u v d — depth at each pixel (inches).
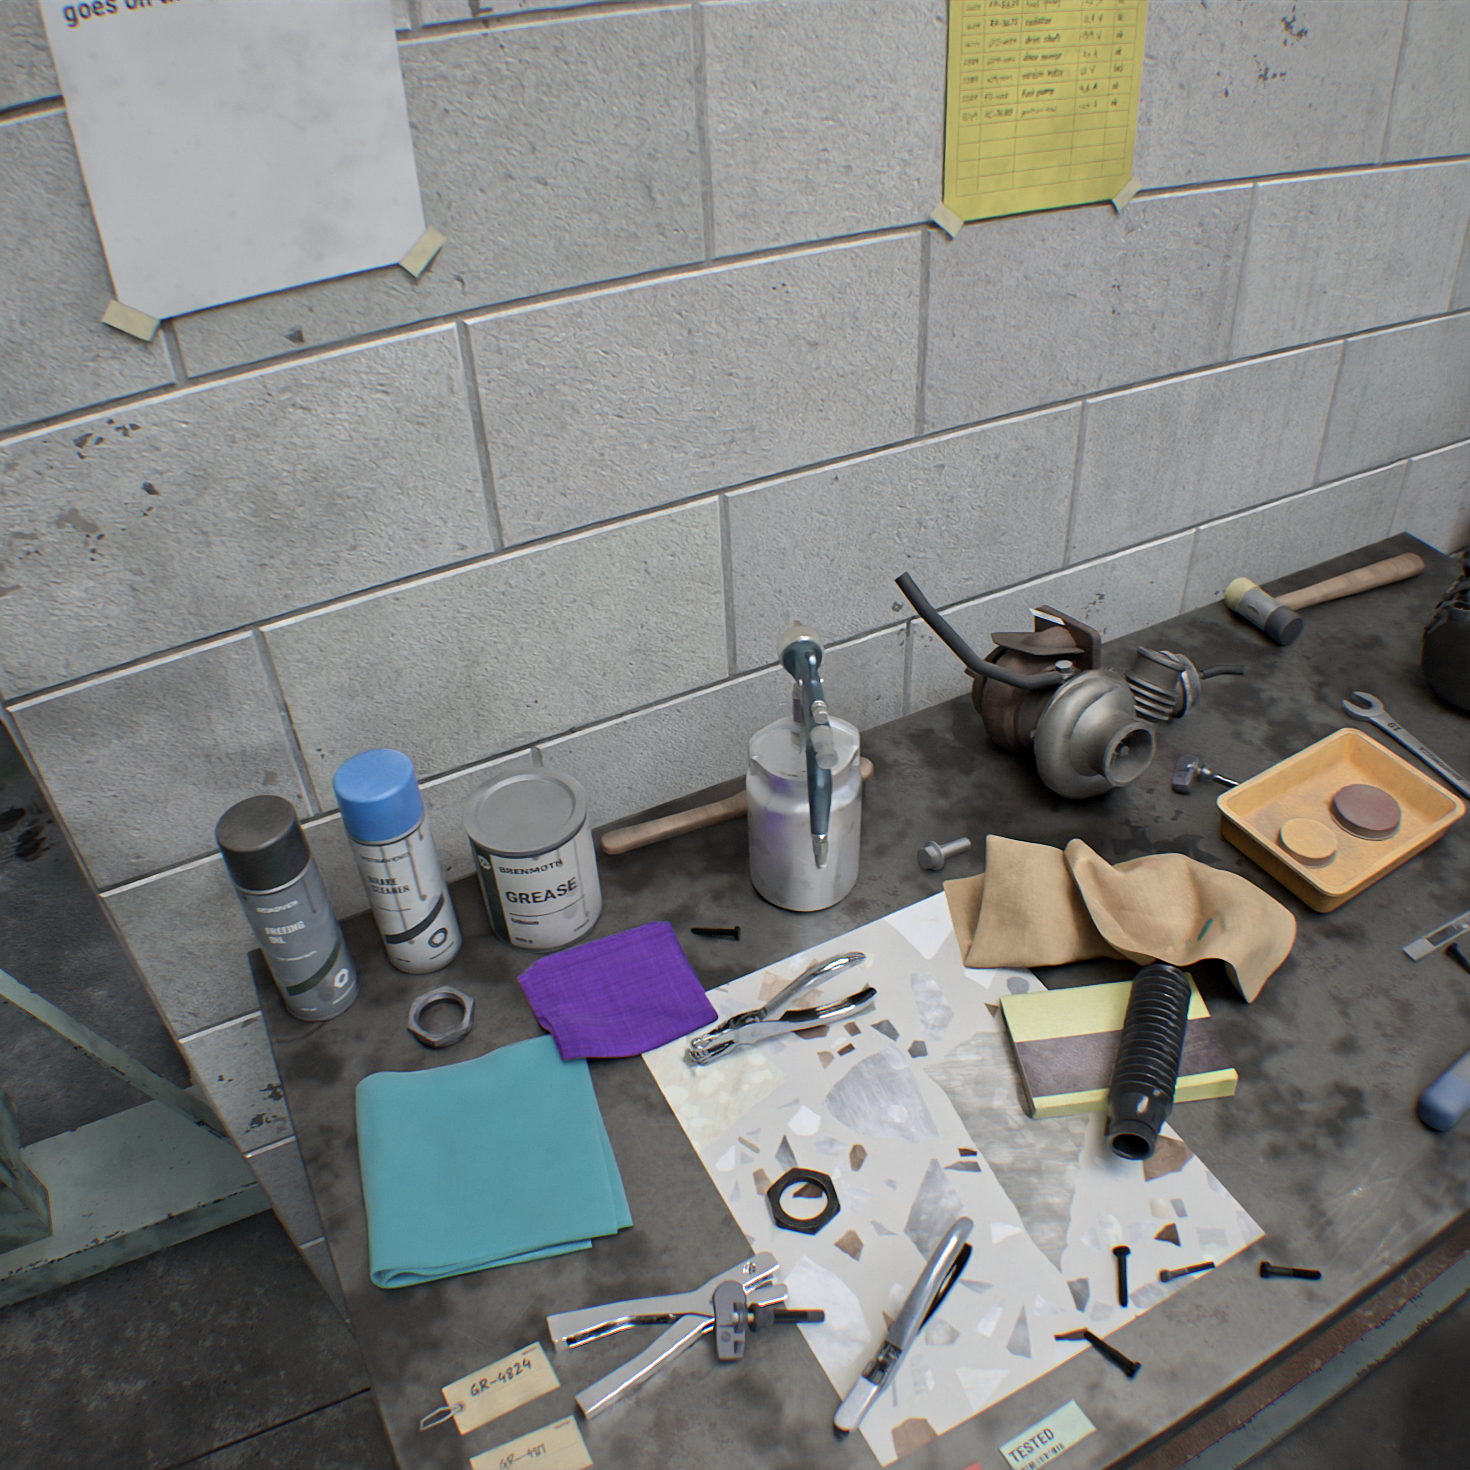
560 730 43.64
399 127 29.87
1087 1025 36.85
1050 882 39.18
